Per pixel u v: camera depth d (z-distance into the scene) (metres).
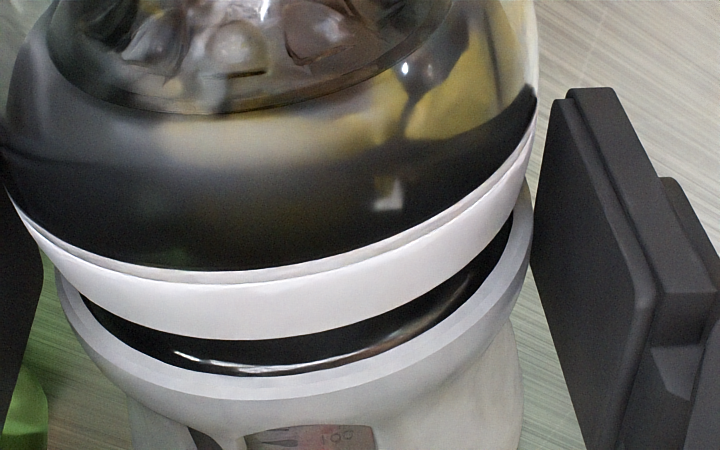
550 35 0.160
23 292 0.126
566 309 0.121
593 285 0.109
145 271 0.100
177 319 0.105
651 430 0.098
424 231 0.101
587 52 0.162
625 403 0.106
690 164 0.178
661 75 0.165
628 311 0.098
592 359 0.111
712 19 0.158
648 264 0.097
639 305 0.096
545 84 0.166
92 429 0.229
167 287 0.100
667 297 0.093
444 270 0.109
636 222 0.101
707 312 0.095
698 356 0.097
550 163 0.126
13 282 0.122
